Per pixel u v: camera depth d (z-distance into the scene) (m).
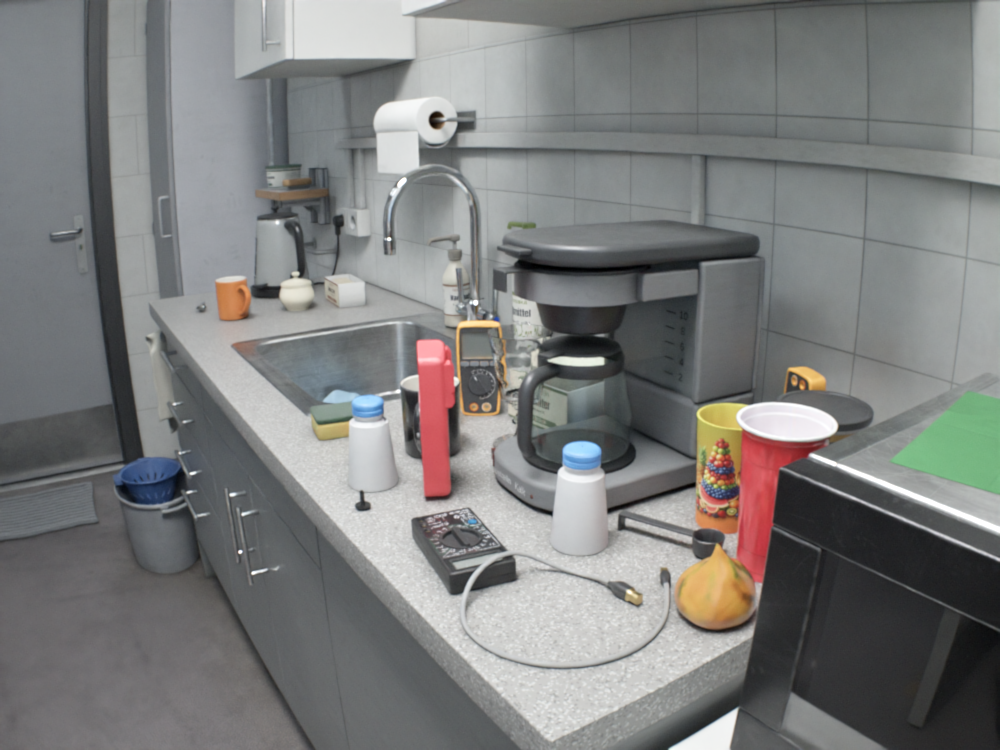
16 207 2.741
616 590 0.708
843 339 0.956
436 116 1.645
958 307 0.800
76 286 2.964
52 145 2.765
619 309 0.866
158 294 3.103
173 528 2.337
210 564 2.363
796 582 0.483
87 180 2.886
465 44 1.620
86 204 2.908
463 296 1.665
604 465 0.904
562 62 1.346
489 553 0.753
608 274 0.819
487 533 0.790
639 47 1.175
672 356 1.071
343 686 1.137
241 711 1.758
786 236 1.009
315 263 2.634
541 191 1.470
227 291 1.808
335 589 1.057
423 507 0.899
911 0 0.761
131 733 1.627
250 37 1.875
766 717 0.518
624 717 0.566
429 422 0.877
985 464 0.461
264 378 1.385
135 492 2.408
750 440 0.692
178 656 1.955
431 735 0.847
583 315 0.852
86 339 3.037
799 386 0.907
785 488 0.483
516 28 1.454
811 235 0.972
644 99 1.191
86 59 2.723
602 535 0.792
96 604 2.162
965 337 0.798
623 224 0.978
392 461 0.950
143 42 2.798
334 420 1.095
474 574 0.715
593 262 0.797
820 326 0.985
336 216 2.234
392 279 2.109
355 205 2.253
